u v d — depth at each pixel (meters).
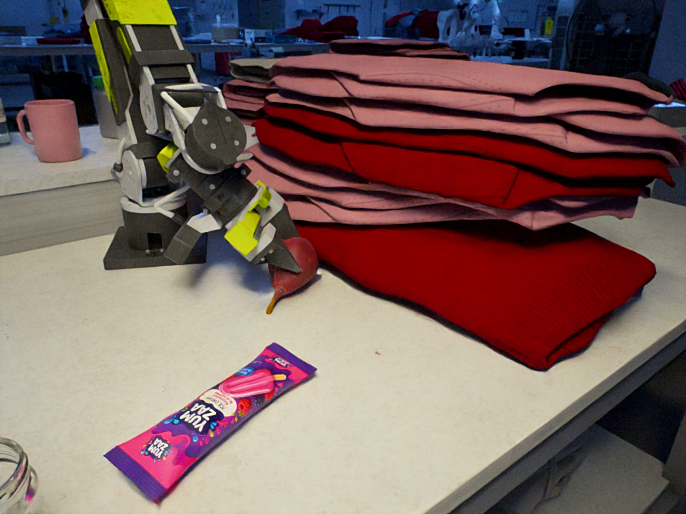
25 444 0.444
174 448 0.408
